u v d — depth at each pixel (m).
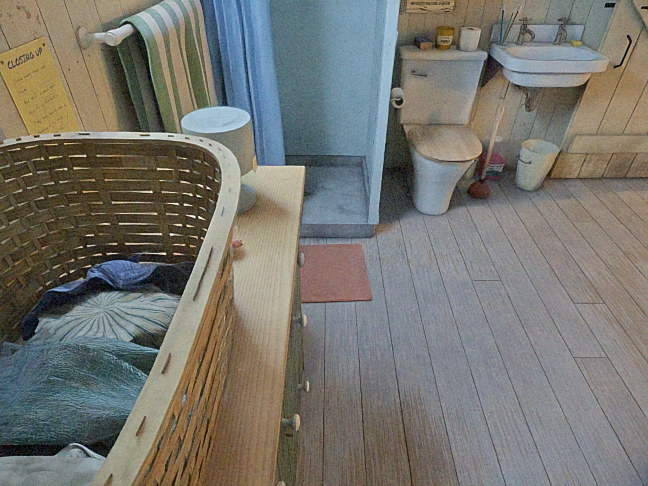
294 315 1.092
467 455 1.328
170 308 0.579
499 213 2.425
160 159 0.603
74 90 0.883
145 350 0.509
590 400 1.481
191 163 0.595
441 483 1.261
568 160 2.659
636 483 1.263
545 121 2.641
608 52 2.251
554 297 1.885
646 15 2.123
